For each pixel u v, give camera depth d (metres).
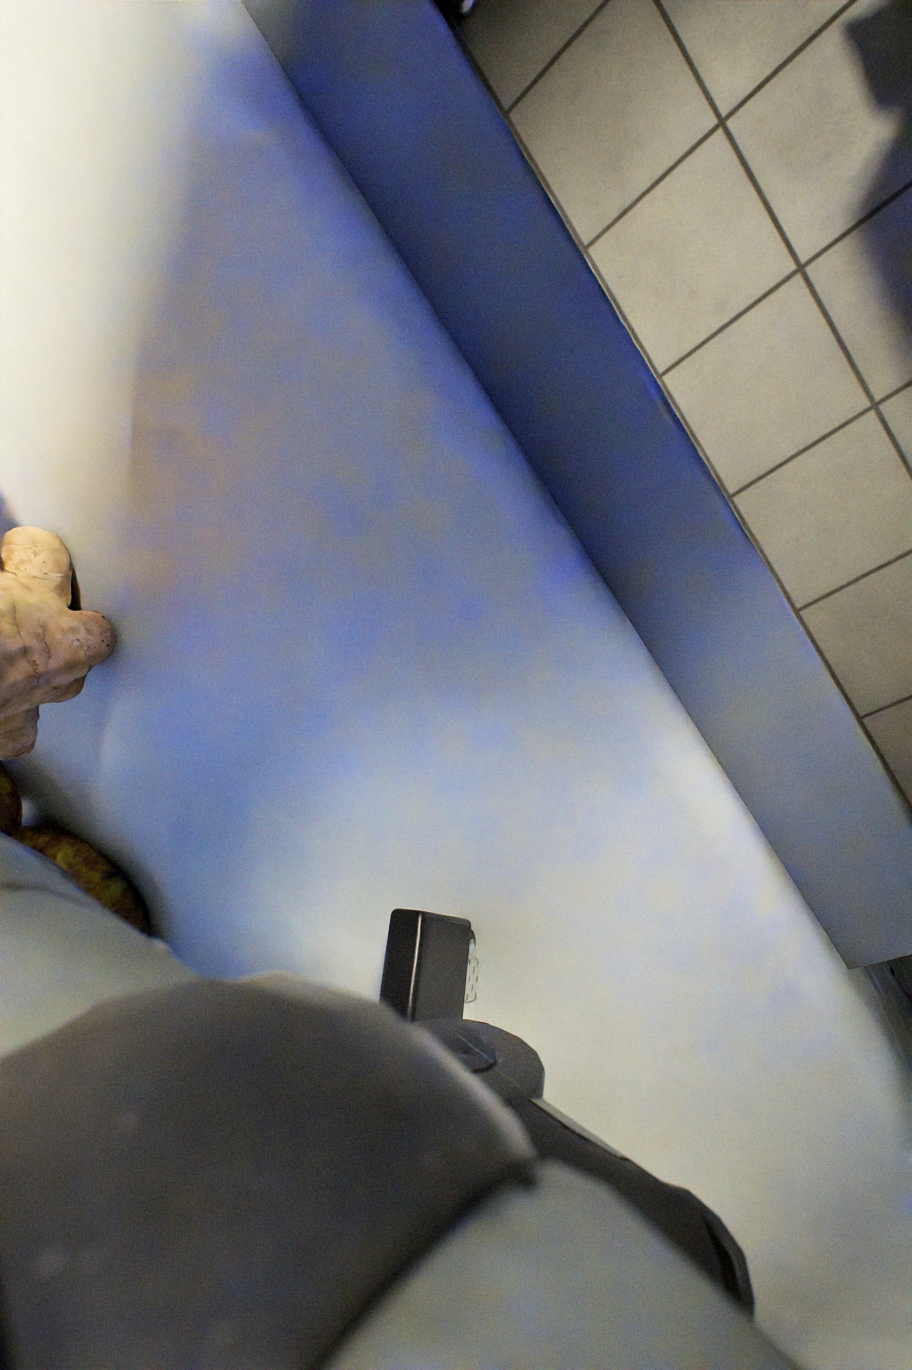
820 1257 0.194
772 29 0.704
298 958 0.223
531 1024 0.198
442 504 0.148
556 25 0.763
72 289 0.158
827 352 0.791
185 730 0.201
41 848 0.229
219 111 0.133
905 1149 0.171
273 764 0.194
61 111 0.143
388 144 0.139
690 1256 0.063
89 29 0.135
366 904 0.203
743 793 0.165
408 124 0.136
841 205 0.738
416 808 0.182
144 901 0.241
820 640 0.912
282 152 0.133
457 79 0.131
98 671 0.204
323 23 0.135
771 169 0.747
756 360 0.818
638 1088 0.193
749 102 0.732
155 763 0.211
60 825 0.241
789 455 0.843
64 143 0.146
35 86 0.143
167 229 0.145
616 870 0.168
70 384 0.169
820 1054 0.168
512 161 0.133
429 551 0.153
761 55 0.715
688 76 0.741
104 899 0.226
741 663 0.154
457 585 0.154
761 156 0.745
